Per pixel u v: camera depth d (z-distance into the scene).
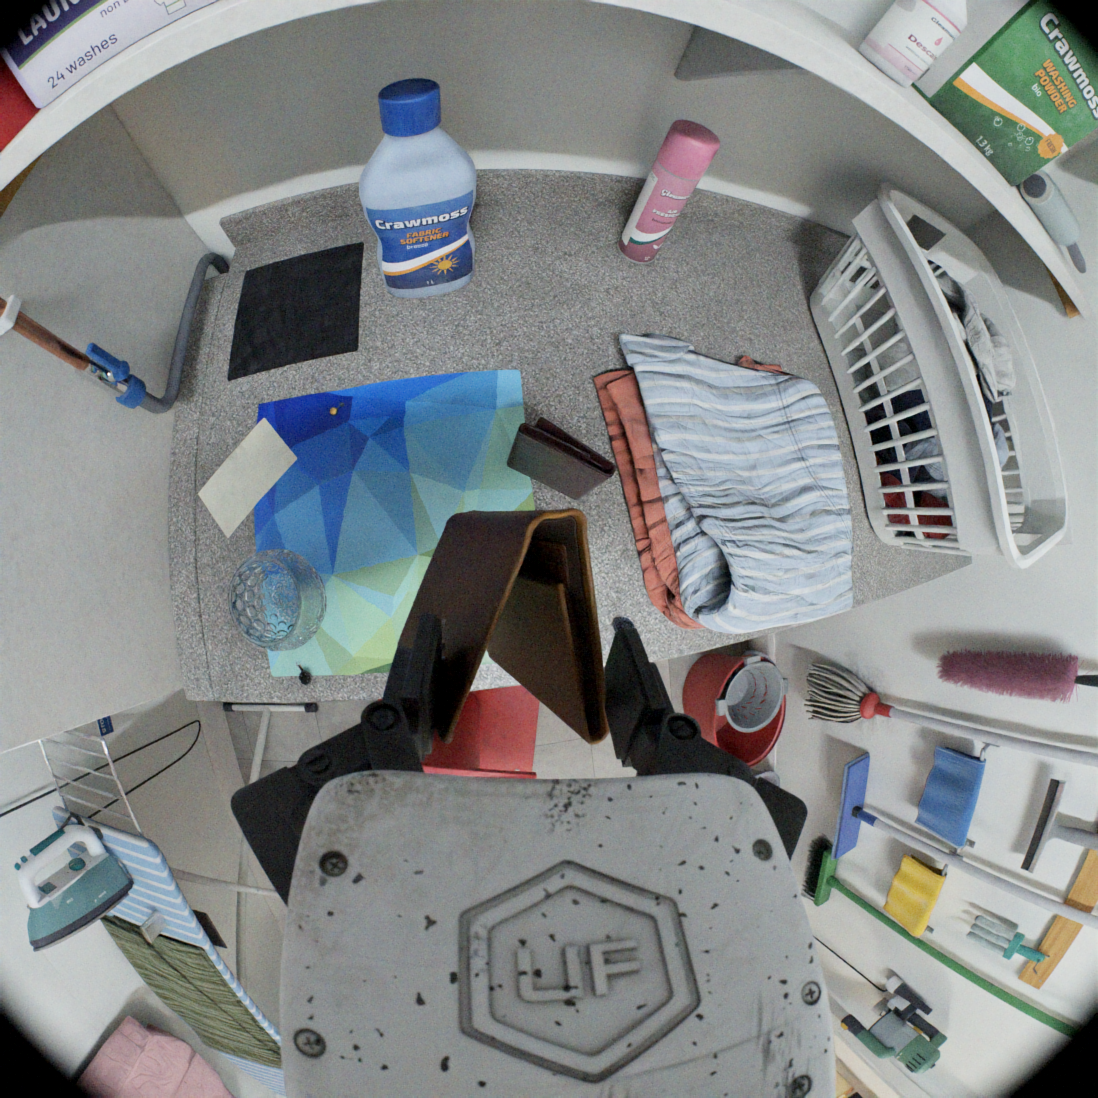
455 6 0.177
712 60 0.212
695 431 0.431
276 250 0.428
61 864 0.254
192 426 0.393
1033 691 0.362
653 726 0.117
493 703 1.268
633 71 0.275
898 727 0.746
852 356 0.539
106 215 0.186
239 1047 0.246
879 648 0.838
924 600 0.700
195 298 0.365
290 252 0.431
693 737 0.110
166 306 0.342
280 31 0.144
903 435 0.442
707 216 0.519
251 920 0.792
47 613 0.179
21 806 0.222
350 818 0.061
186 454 0.389
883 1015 0.338
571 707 0.152
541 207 0.490
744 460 0.451
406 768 0.087
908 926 0.468
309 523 0.408
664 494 0.429
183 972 0.283
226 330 0.409
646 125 0.359
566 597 0.153
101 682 0.231
